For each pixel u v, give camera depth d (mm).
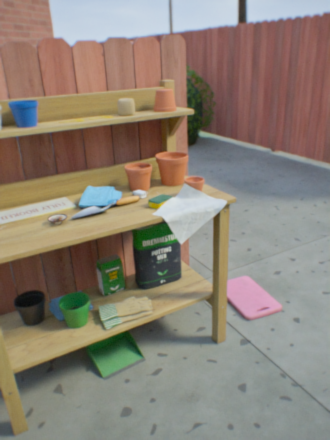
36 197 1746
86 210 1593
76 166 1868
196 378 1820
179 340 2065
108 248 2118
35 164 1768
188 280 2077
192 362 1915
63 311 1687
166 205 1621
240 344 2020
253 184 4422
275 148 5664
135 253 1953
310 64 4801
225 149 6050
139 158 2023
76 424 1616
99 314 1807
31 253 1319
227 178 4667
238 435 1542
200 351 1983
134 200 1682
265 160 5361
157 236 1915
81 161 1872
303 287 2479
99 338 1693
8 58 1570
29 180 1723
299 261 2784
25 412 1680
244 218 3536
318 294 2403
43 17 4870
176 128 1934
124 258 2197
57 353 1609
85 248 2047
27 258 1905
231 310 2287
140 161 1958
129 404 1698
